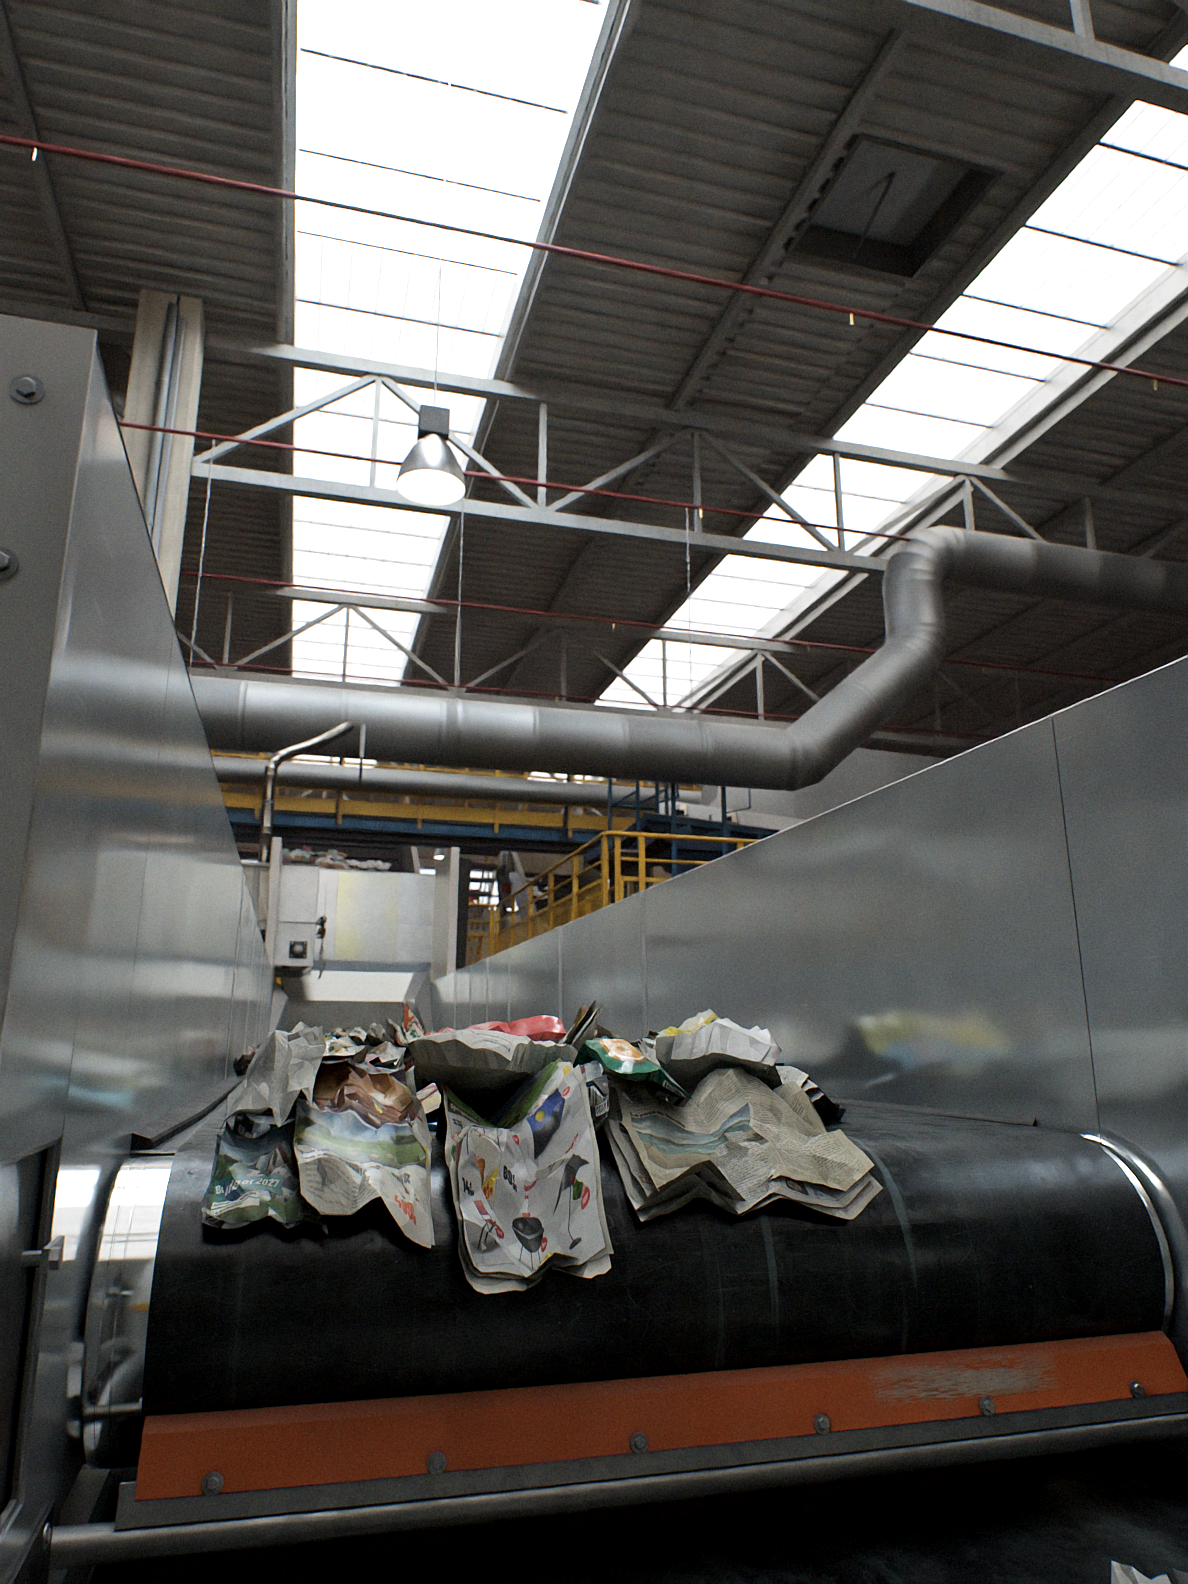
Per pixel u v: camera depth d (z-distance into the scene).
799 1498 1.318
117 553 0.867
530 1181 1.121
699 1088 1.300
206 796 1.763
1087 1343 1.208
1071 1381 1.169
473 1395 1.023
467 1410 1.007
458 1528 1.207
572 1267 1.052
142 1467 0.915
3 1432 0.749
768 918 2.446
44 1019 0.746
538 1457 0.996
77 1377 0.962
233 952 2.831
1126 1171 1.338
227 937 2.532
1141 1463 1.250
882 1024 1.949
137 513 0.938
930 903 1.821
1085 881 1.462
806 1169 1.191
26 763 0.643
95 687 0.829
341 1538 0.931
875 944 1.988
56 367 0.705
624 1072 1.213
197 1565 1.130
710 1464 1.031
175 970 1.515
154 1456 0.923
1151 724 1.361
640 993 3.324
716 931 2.745
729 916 2.668
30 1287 0.808
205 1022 2.091
